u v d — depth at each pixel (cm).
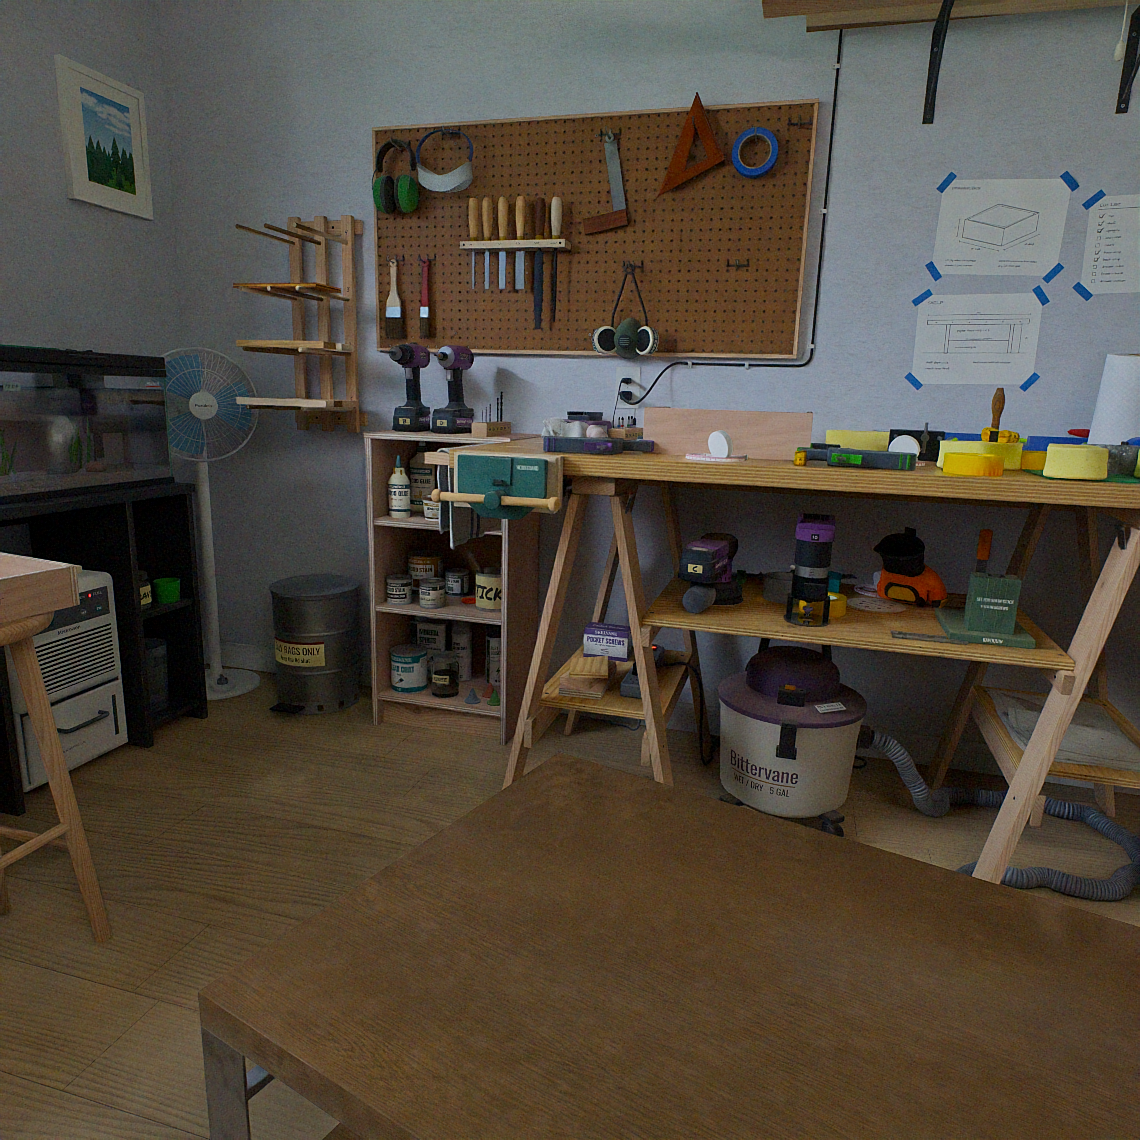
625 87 209.2
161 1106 109.8
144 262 244.0
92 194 222.6
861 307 204.2
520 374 232.5
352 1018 68.9
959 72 188.4
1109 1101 63.0
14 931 143.6
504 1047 66.3
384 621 234.0
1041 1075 65.2
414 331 236.3
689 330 214.7
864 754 225.9
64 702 192.8
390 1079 62.9
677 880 90.0
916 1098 62.7
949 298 198.3
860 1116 61.0
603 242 216.3
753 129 197.9
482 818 101.8
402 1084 62.5
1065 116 184.5
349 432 251.6
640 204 211.7
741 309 210.0
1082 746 163.2
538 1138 58.3
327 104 232.2
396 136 226.1
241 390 243.0
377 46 224.9
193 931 145.0
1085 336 192.1
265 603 273.5
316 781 201.6
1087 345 192.3
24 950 138.9
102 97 222.8
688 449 165.6
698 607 164.1
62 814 133.7
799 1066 65.4
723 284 210.0
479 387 236.8
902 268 199.9
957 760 219.1
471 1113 60.2
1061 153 186.1
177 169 249.7
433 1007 70.4
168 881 159.3
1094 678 193.5
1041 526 187.7
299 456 258.3
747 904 86.2
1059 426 197.4
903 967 77.3
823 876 91.7
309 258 243.5
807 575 159.6
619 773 115.2
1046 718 148.8
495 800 106.4
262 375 256.1
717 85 203.1
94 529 206.7
